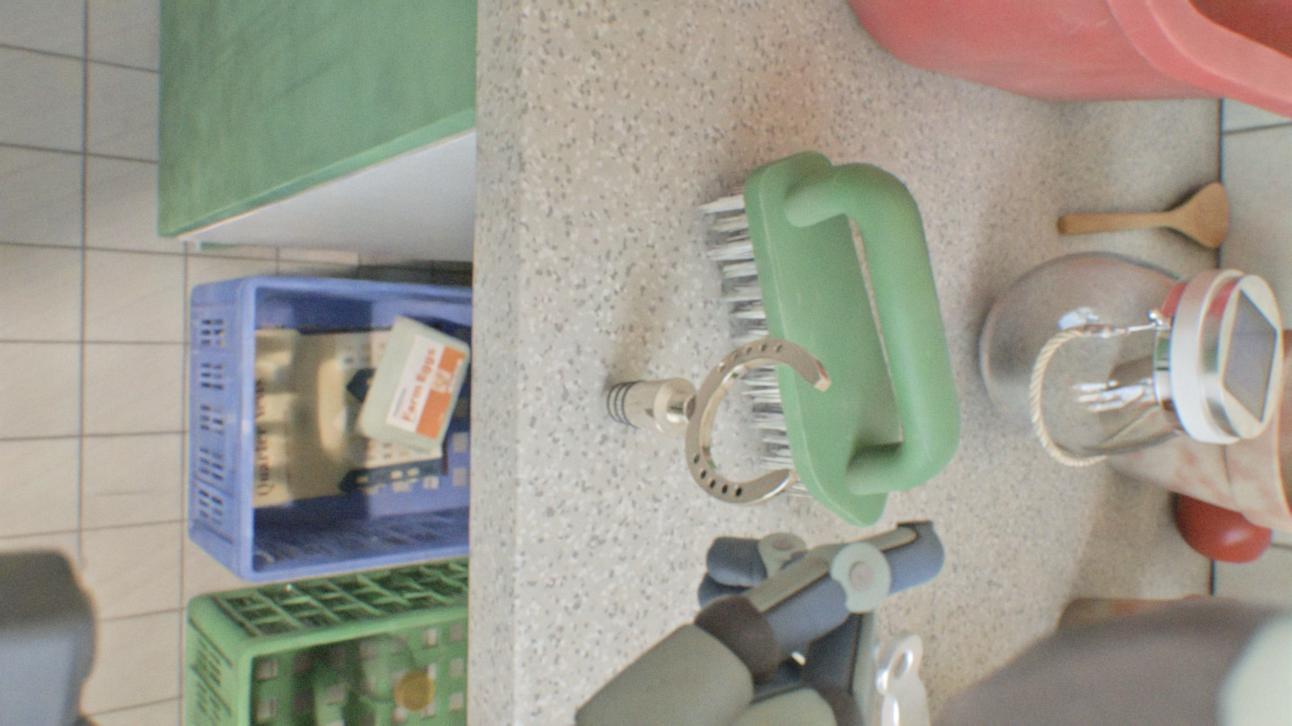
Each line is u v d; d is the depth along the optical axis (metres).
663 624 0.382
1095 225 0.575
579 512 0.356
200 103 0.819
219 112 0.767
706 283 0.394
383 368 1.178
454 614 1.047
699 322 0.392
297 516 1.163
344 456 1.193
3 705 0.107
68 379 1.021
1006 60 0.437
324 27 0.570
